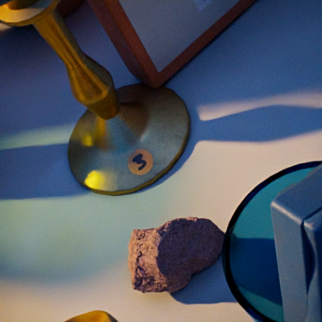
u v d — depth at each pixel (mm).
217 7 486
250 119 457
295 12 490
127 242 441
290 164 429
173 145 459
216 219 427
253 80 472
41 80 544
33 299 443
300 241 89
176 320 402
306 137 435
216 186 439
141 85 497
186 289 410
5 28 593
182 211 438
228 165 444
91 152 472
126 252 437
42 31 395
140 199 454
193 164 454
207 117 470
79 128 494
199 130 466
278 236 93
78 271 442
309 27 479
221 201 432
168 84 497
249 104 463
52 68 547
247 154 444
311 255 91
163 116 469
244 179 435
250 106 462
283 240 92
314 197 89
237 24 503
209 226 402
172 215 440
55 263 451
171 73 492
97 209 462
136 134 460
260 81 470
